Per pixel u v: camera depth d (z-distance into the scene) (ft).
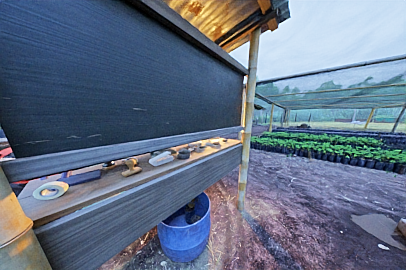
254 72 2.670
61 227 0.838
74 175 1.348
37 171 0.709
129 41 1.018
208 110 1.974
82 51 0.827
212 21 2.364
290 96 13.691
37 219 0.802
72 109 0.835
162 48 1.239
